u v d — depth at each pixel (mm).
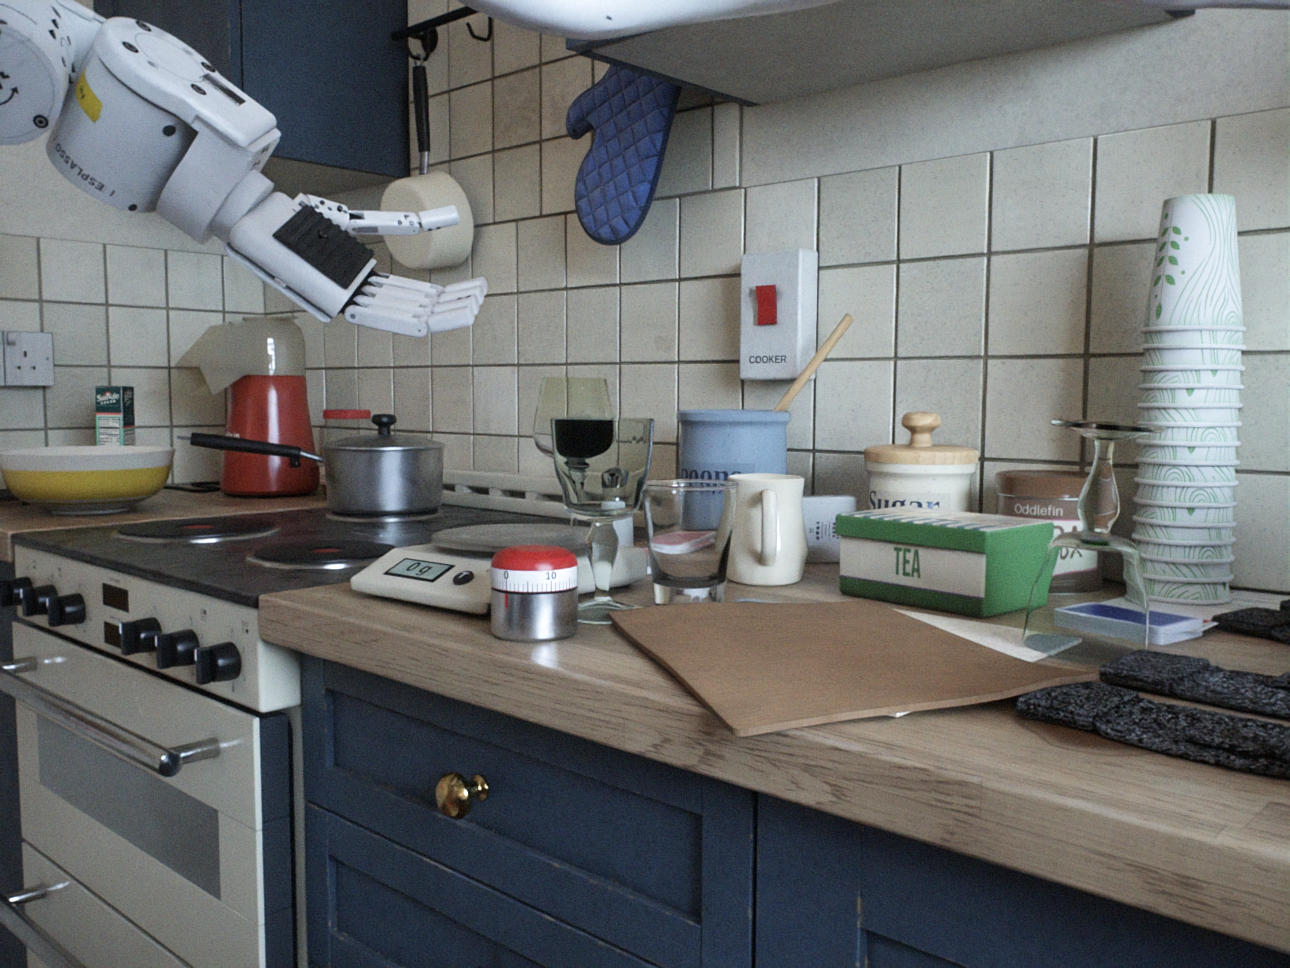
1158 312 929
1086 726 575
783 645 738
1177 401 919
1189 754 532
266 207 750
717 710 604
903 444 1148
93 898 1241
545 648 759
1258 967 471
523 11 346
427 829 872
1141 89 1035
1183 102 1011
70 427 1873
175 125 705
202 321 2026
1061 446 1098
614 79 1368
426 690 862
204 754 1002
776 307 1272
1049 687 622
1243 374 984
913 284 1196
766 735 592
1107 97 1056
